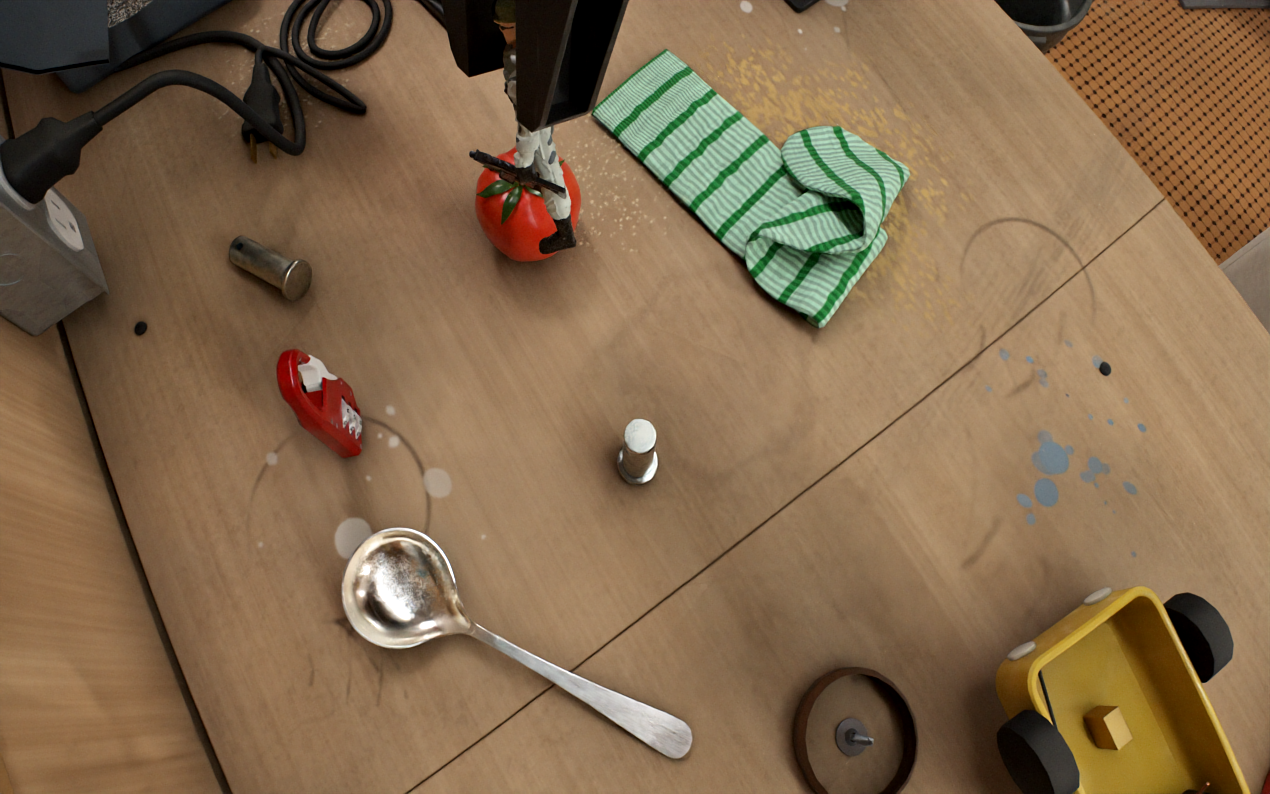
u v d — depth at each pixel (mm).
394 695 335
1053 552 362
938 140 435
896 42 458
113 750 263
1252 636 350
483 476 367
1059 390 389
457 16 263
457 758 328
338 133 427
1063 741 267
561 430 375
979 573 358
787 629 349
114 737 268
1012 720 286
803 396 384
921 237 415
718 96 434
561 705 336
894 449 377
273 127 415
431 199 414
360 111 428
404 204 413
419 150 424
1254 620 352
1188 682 290
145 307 391
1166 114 1565
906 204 421
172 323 388
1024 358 394
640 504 365
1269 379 395
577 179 420
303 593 348
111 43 420
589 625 347
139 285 395
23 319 342
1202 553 363
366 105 433
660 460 372
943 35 461
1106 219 423
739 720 336
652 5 461
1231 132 1561
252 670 336
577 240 409
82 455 353
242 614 344
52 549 290
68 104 433
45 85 438
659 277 403
